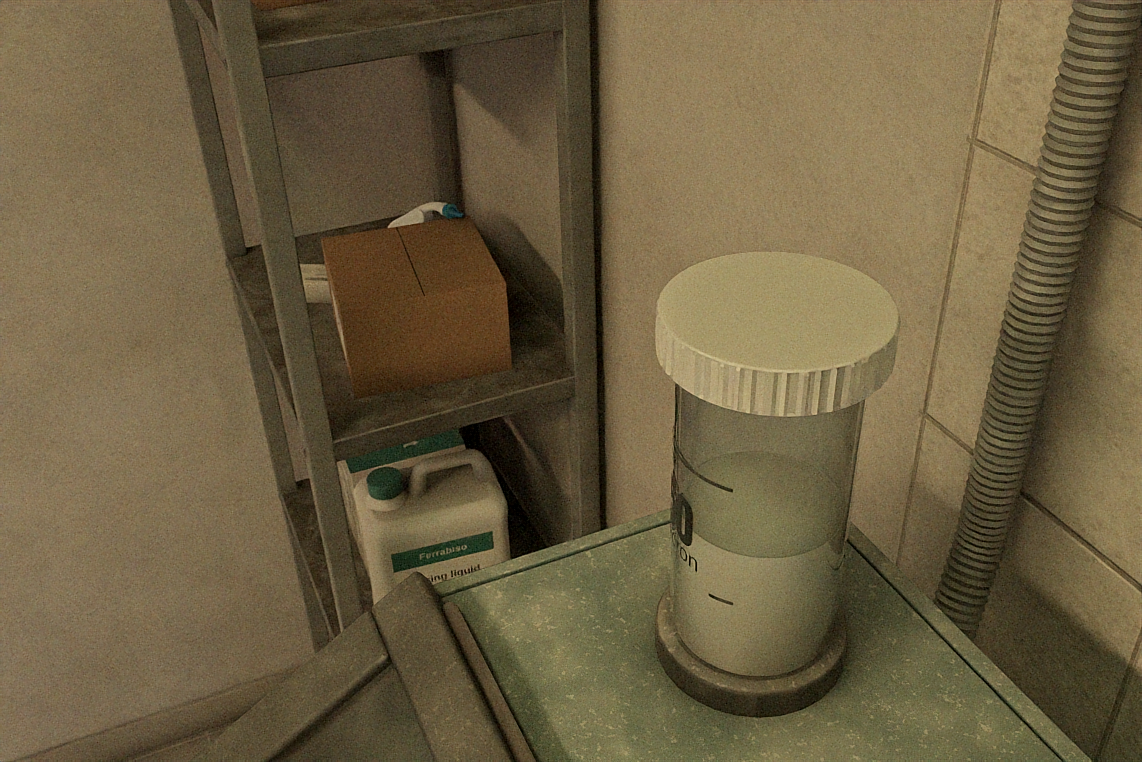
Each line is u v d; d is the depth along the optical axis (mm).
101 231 1635
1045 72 608
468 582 632
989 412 651
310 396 1206
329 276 1360
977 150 671
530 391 1329
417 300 1273
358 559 1736
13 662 1946
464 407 1301
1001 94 642
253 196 1083
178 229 1681
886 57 739
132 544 1924
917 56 711
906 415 819
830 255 857
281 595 2114
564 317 1325
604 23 1119
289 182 1714
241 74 1008
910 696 556
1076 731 721
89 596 1941
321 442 1242
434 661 569
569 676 573
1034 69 615
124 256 1668
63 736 2071
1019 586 737
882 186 777
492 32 1086
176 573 1991
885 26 732
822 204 850
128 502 1880
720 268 504
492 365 1349
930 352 760
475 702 541
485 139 1564
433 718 548
